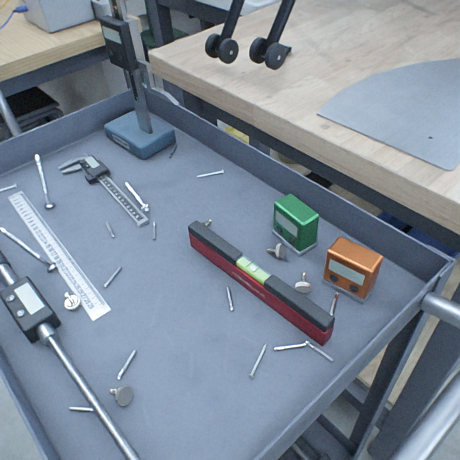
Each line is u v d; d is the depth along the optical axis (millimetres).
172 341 490
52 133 768
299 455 909
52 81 1977
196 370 463
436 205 496
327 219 608
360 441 921
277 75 719
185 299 531
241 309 515
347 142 566
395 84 665
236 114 708
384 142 556
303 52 779
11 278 544
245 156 687
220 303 523
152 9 1379
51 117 2142
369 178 555
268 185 677
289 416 421
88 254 597
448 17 854
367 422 848
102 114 815
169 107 799
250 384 447
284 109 638
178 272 563
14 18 1148
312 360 462
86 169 716
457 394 371
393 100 630
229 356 472
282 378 450
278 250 555
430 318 1128
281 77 713
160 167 732
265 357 468
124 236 618
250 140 1337
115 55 655
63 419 434
